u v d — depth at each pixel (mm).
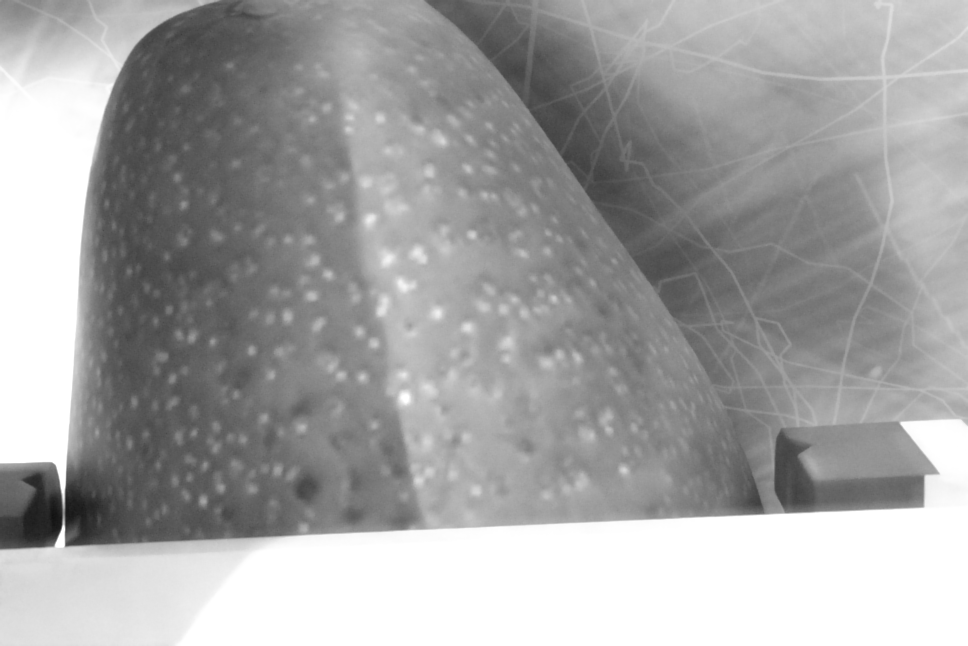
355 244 159
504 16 191
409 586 118
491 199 163
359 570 120
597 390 159
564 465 155
